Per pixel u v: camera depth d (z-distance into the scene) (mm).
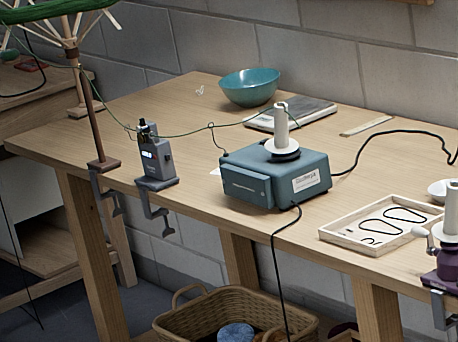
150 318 4354
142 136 2948
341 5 3195
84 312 4469
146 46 3966
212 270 4227
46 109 4213
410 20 3035
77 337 4308
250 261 3955
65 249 4567
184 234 4270
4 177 4413
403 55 3098
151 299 4484
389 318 2685
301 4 3311
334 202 2774
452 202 2271
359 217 2665
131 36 4008
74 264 4462
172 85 3710
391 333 2701
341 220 2637
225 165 2832
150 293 4527
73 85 4228
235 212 2804
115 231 4491
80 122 3528
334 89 3353
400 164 2913
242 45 3583
